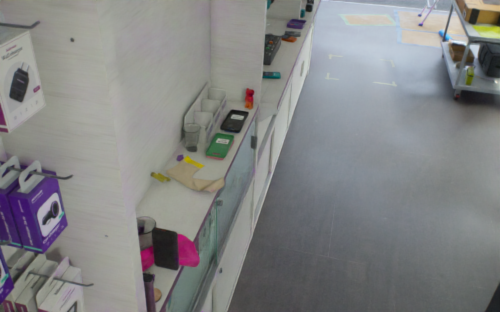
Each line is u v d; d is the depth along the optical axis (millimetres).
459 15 4273
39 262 872
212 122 1846
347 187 3086
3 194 697
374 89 4336
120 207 851
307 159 3349
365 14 6238
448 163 3349
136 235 923
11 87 605
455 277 2465
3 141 836
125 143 806
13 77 606
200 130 1770
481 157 3424
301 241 2657
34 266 858
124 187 831
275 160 3124
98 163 806
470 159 3399
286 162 3312
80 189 852
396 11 6378
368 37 5502
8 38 593
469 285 2422
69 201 876
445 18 6174
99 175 821
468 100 4190
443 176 3216
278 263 2515
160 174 1558
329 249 2611
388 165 3311
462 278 2460
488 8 4100
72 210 888
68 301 865
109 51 703
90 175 826
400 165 3314
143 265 1254
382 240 2682
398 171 3253
